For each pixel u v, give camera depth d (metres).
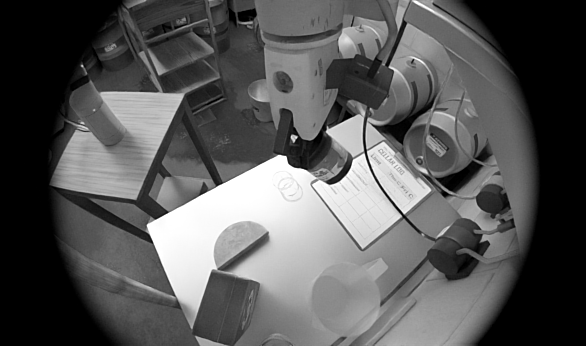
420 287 0.472
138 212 1.409
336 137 0.689
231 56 2.332
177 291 0.444
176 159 1.636
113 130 0.637
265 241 0.514
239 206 0.552
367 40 1.391
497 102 0.178
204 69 1.797
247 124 1.857
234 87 2.078
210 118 1.862
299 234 0.529
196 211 0.536
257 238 0.488
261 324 0.429
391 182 0.618
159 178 1.546
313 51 0.167
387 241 0.537
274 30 0.161
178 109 0.772
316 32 0.158
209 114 1.886
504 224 0.325
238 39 2.521
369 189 0.601
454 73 1.295
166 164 1.607
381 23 1.540
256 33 2.211
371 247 0.527
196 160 1.645
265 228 0.503
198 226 0.518
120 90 1.975
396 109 1.227
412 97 1.222
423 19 0.193
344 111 1.695
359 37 1.377
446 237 0.398
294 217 0.549
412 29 1.374
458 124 1.038
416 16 0.197
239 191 0.572
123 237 1.317
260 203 0.560
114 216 0.910
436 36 0.192
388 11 0.131
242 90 2.064
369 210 0.570
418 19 0.197
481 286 0.294
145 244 1.312
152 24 1.139
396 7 0.153
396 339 0.343
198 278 0.462
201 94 1.909
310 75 0.177
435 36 0.193
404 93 1.199
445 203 0.603
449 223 0.573
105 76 2.079
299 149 0.256
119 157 0.647
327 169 0.311
